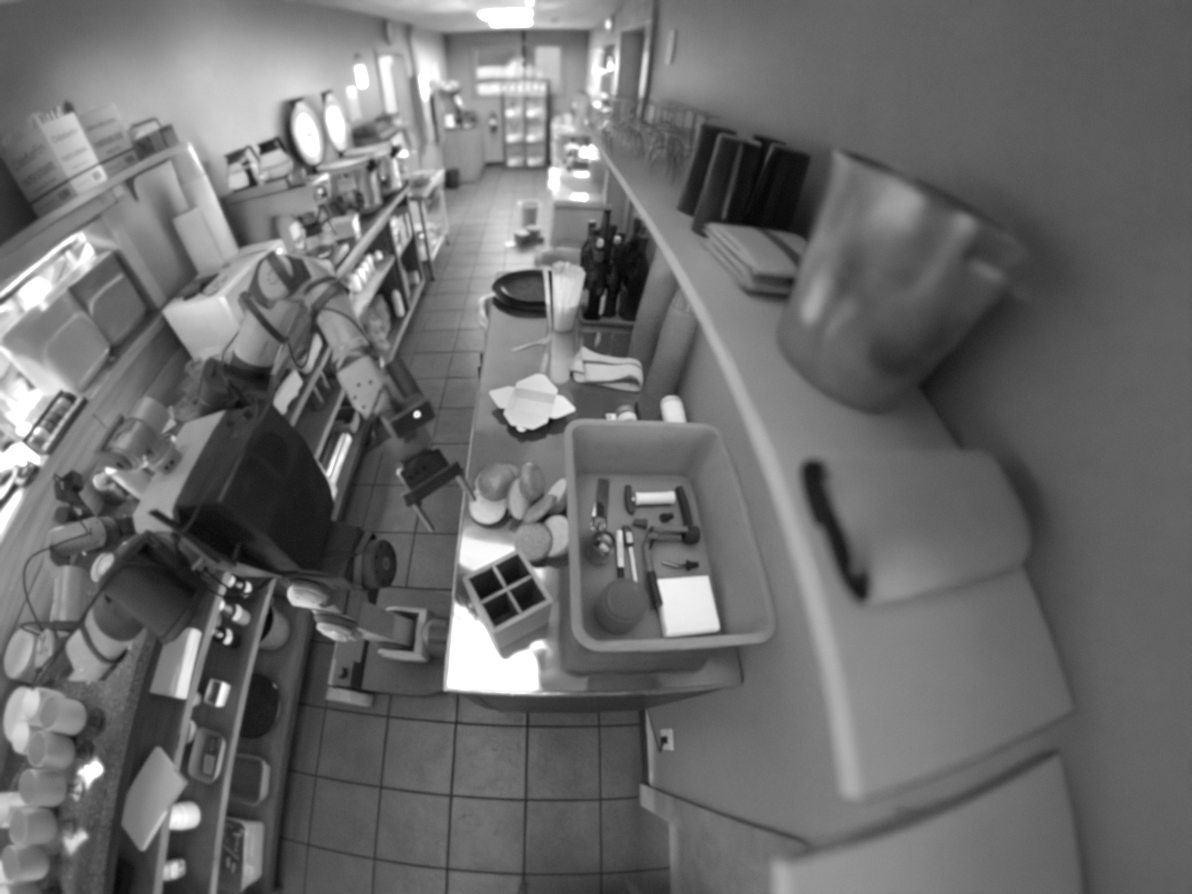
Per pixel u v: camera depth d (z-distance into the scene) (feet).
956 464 0.765
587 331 4.685
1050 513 0.650
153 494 1.741
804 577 0.811
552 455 3.620
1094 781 0.376
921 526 0.683
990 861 0.417
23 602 2.205
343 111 7.105
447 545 6.566
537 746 4.880
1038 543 0.687
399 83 10.565
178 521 1.629
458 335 9.775
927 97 0.744
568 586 2.944
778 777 1.898
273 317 1.969
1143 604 0.362
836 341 0.960
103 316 3.001
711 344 1.311
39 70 1.297
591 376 4.066
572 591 2.331
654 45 3.300
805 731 1.749
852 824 1.240
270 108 4.756
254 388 2.271
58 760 1.587
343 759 4.734
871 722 0.590
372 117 8.637
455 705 5.193
